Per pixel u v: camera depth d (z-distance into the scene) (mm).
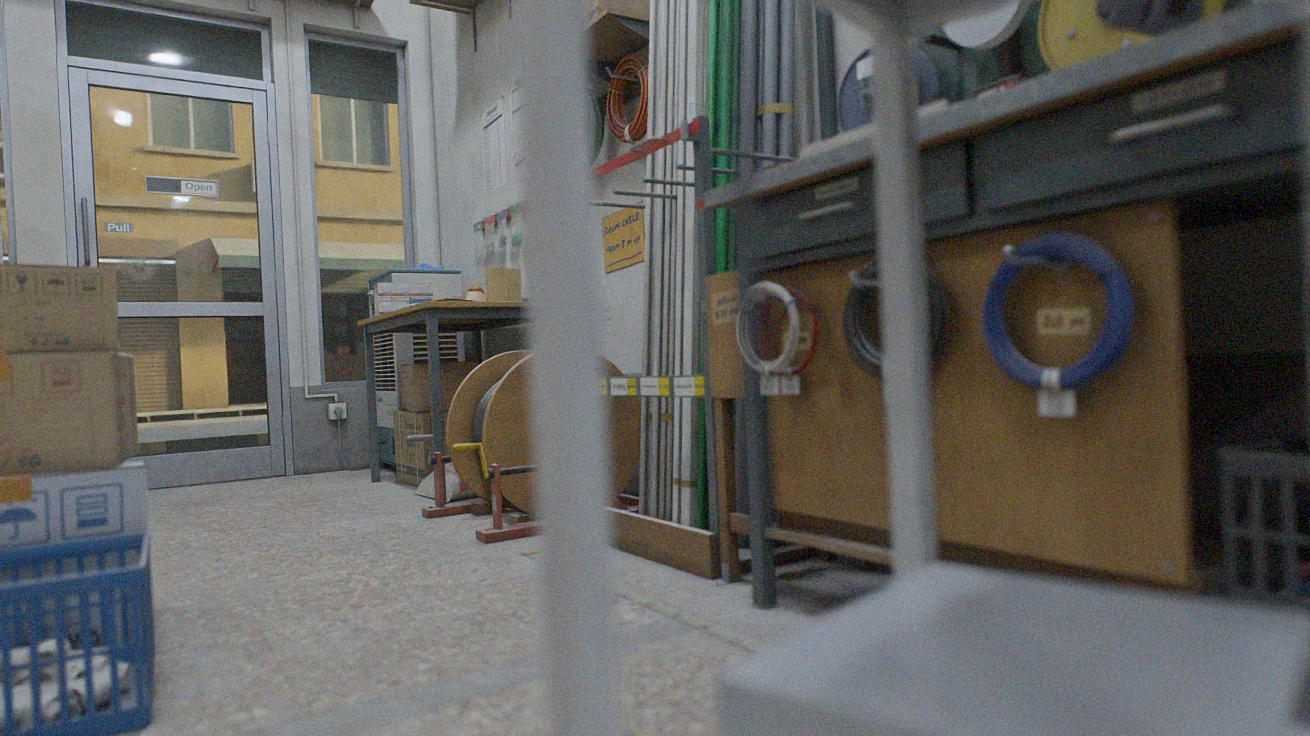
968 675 468
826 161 1385
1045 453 1174
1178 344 1024
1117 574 1114
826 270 1525
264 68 4497
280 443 4423
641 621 1631
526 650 1494
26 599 1160
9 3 3829
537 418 464
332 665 1463
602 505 466
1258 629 520
